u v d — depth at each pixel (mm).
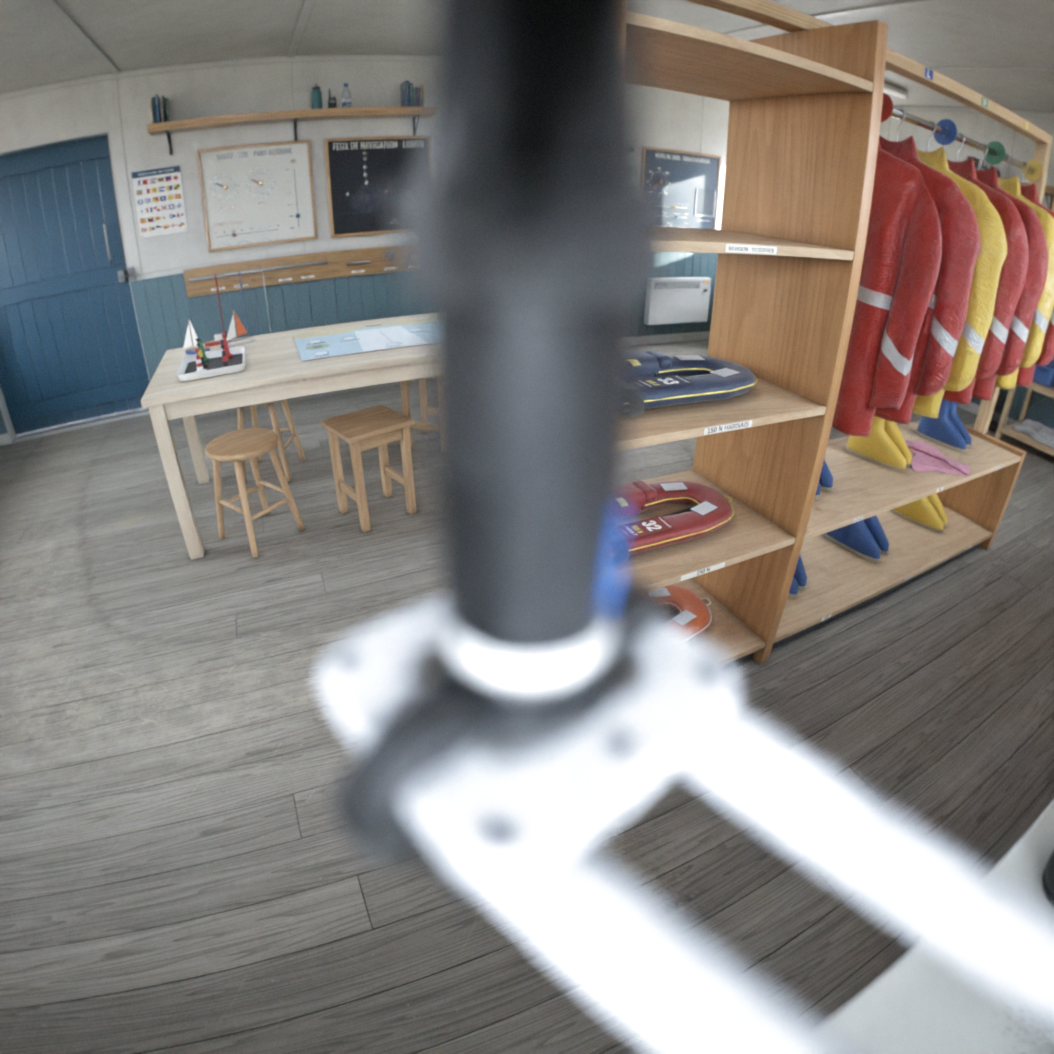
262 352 2588
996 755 1470
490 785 86
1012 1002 68
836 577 2148
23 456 3490
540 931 77
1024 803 1308
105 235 3492
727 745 102
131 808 1365
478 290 61
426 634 116
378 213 4137
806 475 1568
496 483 75
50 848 1217
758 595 1844
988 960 70
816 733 1625
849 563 2229
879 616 2087
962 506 2559
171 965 1021
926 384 1569
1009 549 2470
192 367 2397
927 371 1553
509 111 54
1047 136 1716
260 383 2217
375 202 4090
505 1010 1007
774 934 1117
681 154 4877
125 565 2377
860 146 1151
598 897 78
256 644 1978
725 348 1762
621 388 74
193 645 1957
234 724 1660
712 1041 62
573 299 61
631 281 63
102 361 3922
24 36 1945
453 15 50
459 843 77
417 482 3068
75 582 2253
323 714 1717
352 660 109
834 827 90
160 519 2733
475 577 84
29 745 1496
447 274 62
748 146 1459
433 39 52
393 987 1042
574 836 80
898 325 1415
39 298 3517
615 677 105
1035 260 1564
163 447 2174
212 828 1346
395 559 2453
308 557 2460
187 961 1036
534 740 92
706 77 1191
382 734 88
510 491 75
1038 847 399
